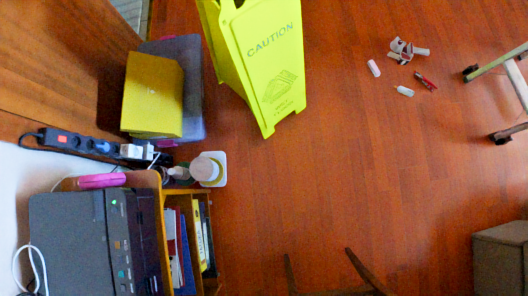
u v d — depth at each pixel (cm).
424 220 123.3
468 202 123.9
